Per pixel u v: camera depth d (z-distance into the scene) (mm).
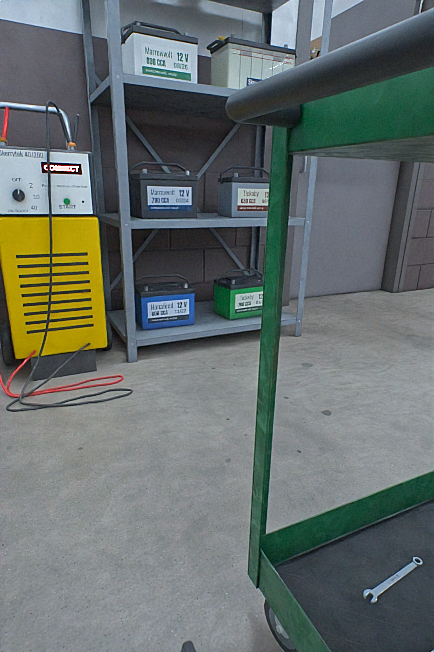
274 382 576
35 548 874
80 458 1160
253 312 2136
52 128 1861
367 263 3080
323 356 1911
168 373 1700
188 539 901
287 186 492
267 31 2117
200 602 768
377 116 340
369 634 590
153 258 2238
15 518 951
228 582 807
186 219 1772
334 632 591
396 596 646
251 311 2128
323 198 2734
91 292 1591
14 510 974
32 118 1818
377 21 2936
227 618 741
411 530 770
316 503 1013
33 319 1529
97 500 1007
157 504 998
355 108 359
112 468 1121
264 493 635
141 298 1852
